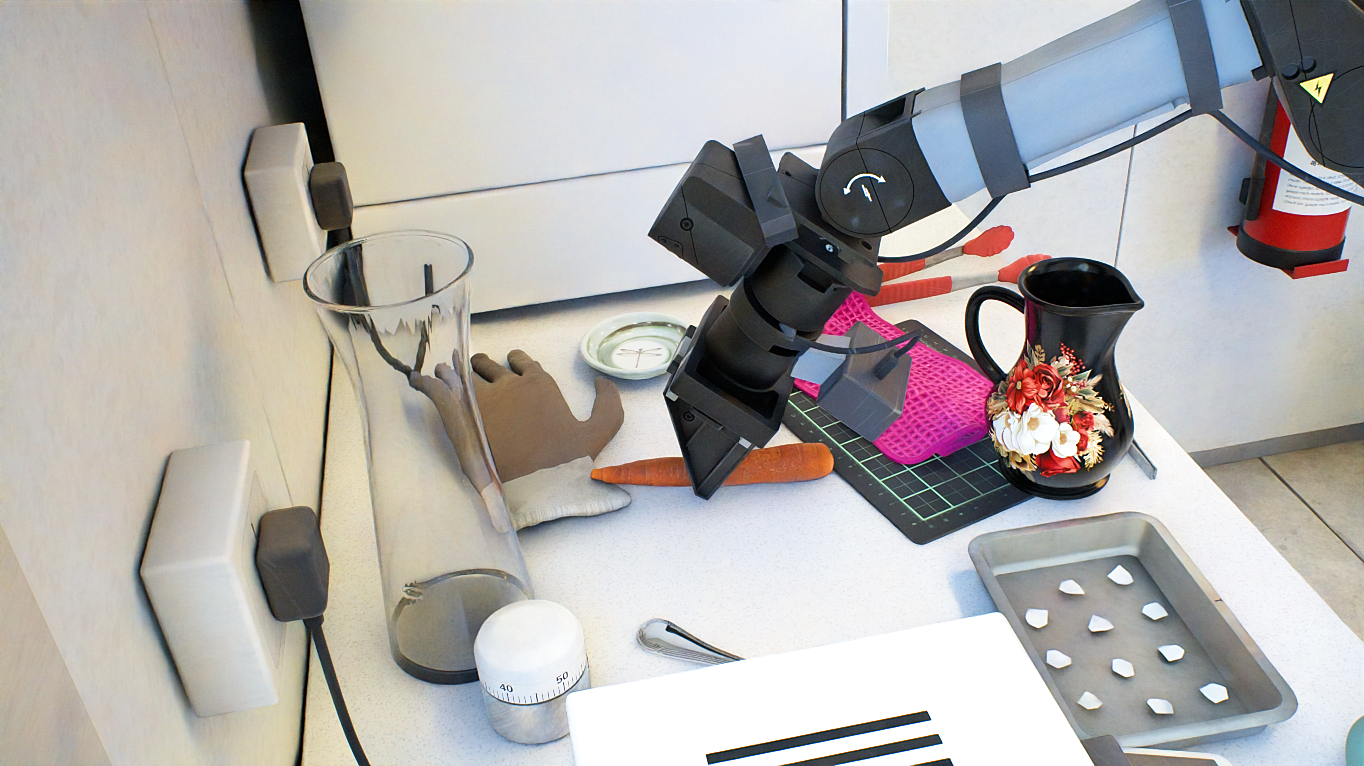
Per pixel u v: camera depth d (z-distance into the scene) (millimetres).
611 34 983
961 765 466
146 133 602
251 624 501
